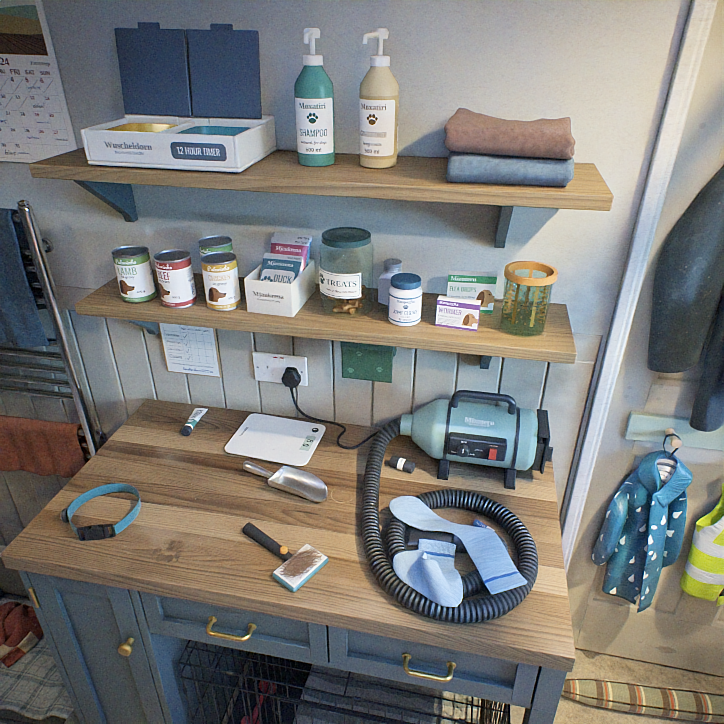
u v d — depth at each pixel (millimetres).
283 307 1243
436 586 1049
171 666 1414
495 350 1150
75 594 1287
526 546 1181
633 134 1124
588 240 1235
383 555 1164
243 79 1140
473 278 1231
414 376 1488
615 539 1617
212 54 1134
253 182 1060
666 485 1507
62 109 1321
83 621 1334
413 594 1082
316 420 1597
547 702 1124
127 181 1109
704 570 1621
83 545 1230
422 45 1121
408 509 1259
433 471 1429
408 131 1201
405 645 1146
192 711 1569
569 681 1854
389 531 1218
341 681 1891
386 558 1162
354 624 1095
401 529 1224
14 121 1358
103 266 1511
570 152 951
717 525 1551
